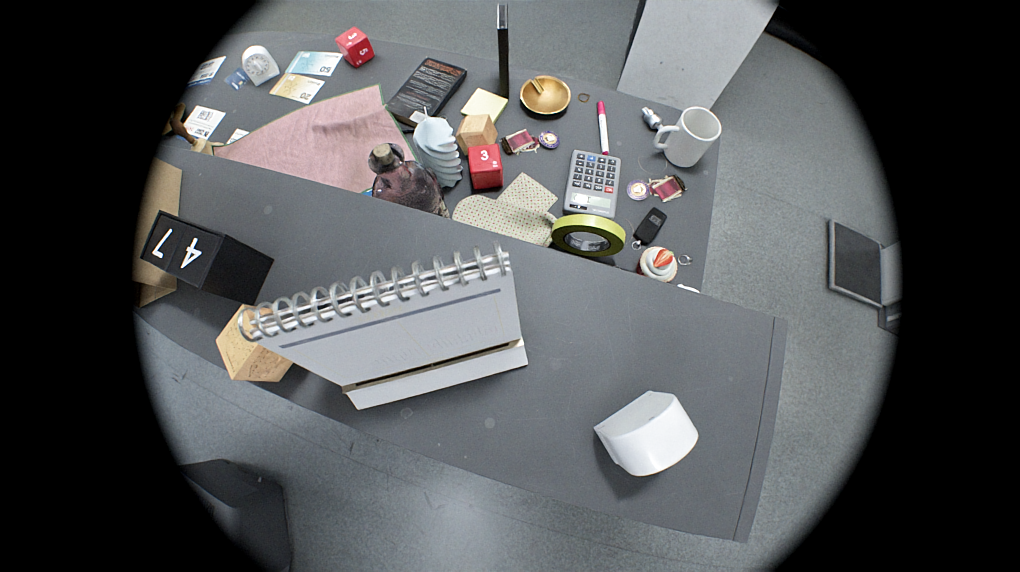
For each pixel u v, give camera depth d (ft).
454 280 0.689
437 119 1.794
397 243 1.244
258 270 1.156
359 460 4.318
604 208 2.088
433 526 4.116
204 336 1.143
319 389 1.104
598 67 6.095
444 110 2.352
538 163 2.240
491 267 0.691
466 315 0.819
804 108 5.999
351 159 2.236
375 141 2.273
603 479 1.040
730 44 4.210
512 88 2.409
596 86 2.423
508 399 1.104
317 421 4.439
